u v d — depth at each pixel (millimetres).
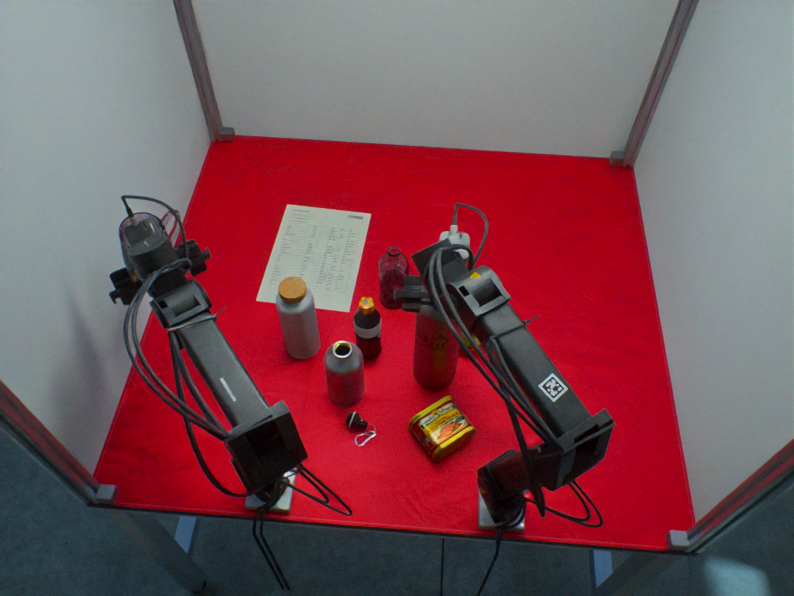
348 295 1523
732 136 1196
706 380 1233
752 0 1155
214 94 1722
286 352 1435
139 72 1352
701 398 1249
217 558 1899
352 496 1257
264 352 1434
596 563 1688
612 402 1376
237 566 1887
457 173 1753
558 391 861
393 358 1430
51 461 1081
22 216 997
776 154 1038
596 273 1568
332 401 1370
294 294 1266
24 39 972
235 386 889
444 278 962
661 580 1879
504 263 1582
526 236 1631
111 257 1287
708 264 1259
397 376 1405
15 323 998
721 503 1074
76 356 1182
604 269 1575
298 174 1744
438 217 1663
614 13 1467
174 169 1570
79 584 1855
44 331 1076
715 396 1191
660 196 1550
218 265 1568
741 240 1134
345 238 1620
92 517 1961
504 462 1061
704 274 1274
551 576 1882
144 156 1402
